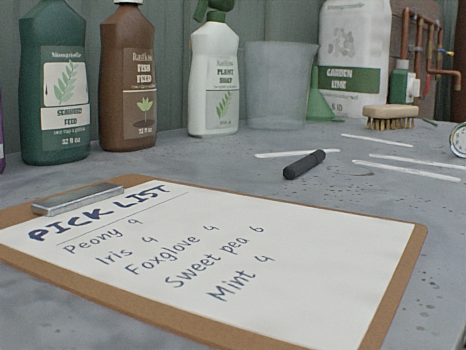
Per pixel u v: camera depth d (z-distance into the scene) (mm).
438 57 1968
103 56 620
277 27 1152
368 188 489
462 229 365
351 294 246
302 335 206
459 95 2299
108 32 606
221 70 777
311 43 1351
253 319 219
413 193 474
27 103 521
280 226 352
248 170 556
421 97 1693
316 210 394
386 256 298
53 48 520
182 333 208
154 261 281
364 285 257
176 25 887
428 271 285
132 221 351
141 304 231
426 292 257
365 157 663
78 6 679
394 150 732
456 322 223
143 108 650
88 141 590
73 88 550
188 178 508
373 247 313
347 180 522
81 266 268
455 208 423
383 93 1188
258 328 211
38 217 353
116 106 622
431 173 565
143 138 660
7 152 641
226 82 789
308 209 396
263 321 217
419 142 829
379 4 1117
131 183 467
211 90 770
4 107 626
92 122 762
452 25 2991
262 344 200
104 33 610
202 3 748
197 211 381
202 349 200
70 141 557
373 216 385
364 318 221
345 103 1212
